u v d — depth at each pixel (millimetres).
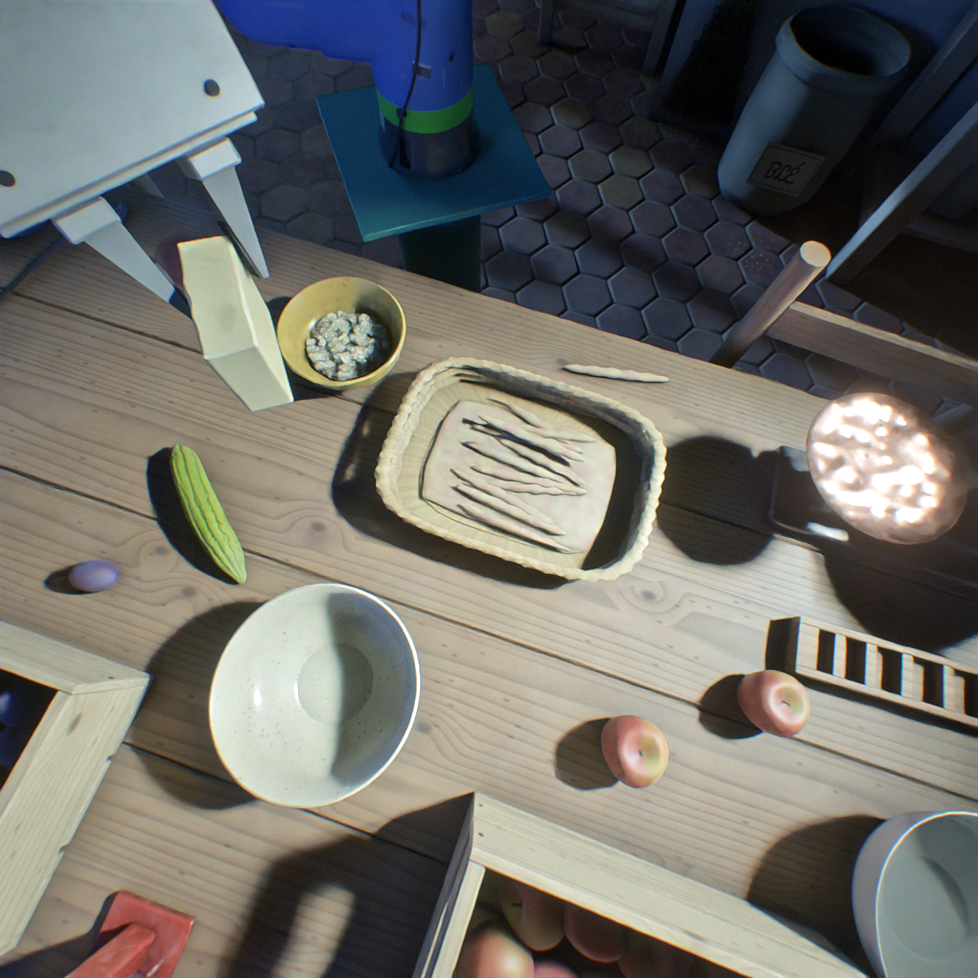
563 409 655
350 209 1712
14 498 594
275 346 329
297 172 1754
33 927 468
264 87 1877
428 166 722
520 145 771
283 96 1867
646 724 506
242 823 502
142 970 454
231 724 478
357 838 502
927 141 1702
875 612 597
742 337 694
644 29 1874
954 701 560
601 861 454
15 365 647
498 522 591
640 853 509
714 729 549
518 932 440
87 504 596
